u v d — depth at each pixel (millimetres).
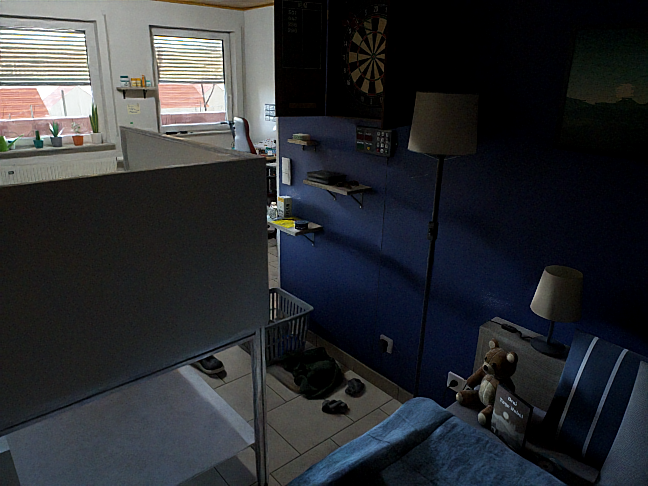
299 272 2947
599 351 1421
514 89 1659
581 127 1506
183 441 1845
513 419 1433
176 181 1281
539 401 1679
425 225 2101
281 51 2122
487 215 1851
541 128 1615
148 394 2116
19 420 1176
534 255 1733
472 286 1975
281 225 2657
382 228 2288
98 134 5150
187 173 1297
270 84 5849
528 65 1603
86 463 1716
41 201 1067
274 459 2067
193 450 1801
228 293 1503
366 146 2240
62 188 1090
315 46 2175
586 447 1380
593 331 1620
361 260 2478
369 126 2236
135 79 5232
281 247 3046
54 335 1167
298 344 2855
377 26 2009
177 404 2057
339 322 2737
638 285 1478
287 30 2102
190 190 1317
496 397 1491
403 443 1388
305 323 2898
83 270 1174
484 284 1927
